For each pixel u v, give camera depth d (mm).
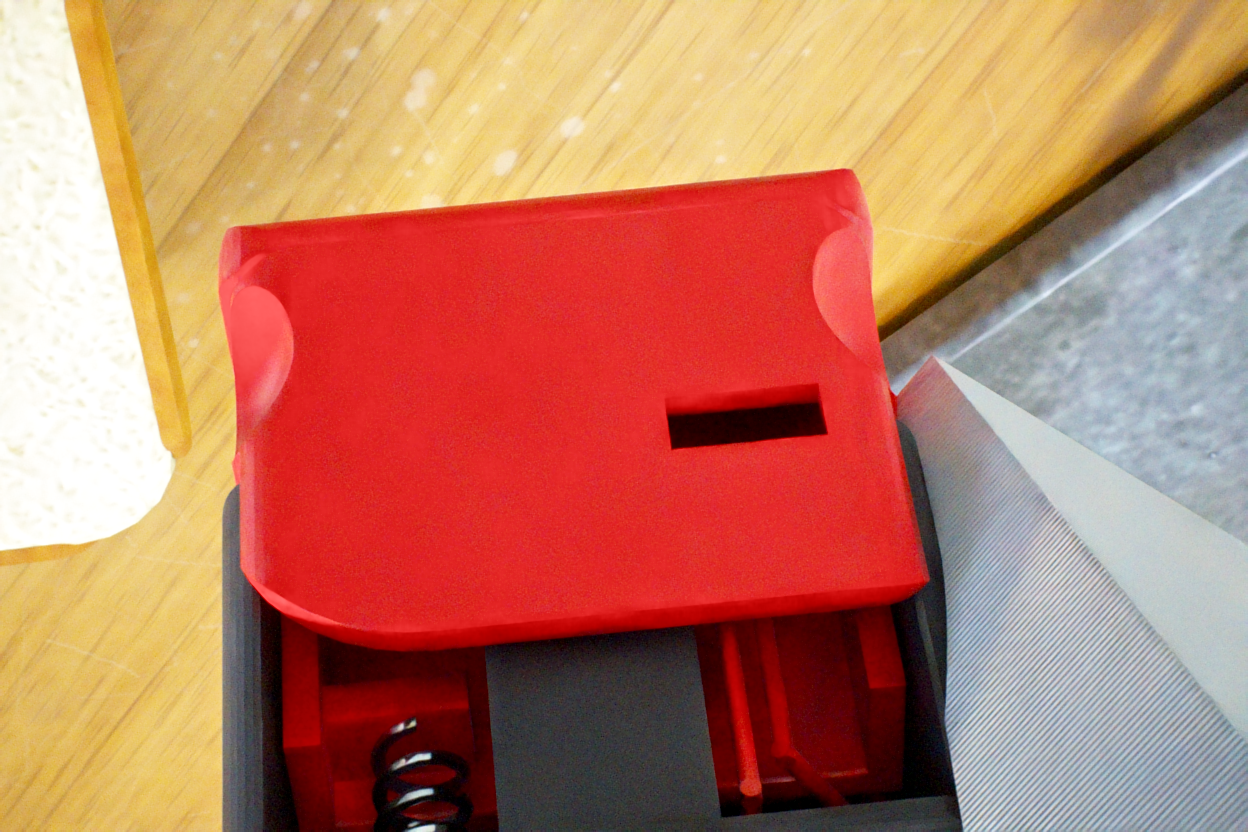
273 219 393
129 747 451
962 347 423
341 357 139
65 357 344
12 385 345
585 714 126
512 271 142
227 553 135
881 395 137
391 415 136
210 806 465
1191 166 414
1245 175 415
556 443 134
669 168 405
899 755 137
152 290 342
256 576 131
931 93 408
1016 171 422
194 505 422
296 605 129
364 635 128
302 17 373
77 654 435
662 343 139
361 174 392
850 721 140
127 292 341
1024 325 423
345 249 144
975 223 427
